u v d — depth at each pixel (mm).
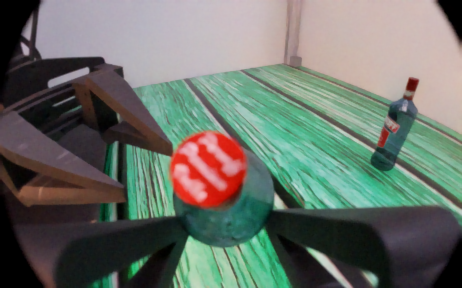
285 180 331
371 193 300
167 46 711
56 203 97
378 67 586
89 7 555
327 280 64
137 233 55
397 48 517
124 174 354
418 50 468
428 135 422
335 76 745
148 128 125
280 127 468
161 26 671
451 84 417
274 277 212
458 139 405
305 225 60
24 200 99
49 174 85
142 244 57
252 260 229
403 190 300
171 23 679
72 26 559
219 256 234
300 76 771
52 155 86
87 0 543
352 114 510
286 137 433
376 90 613
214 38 763
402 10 470
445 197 279
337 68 727
